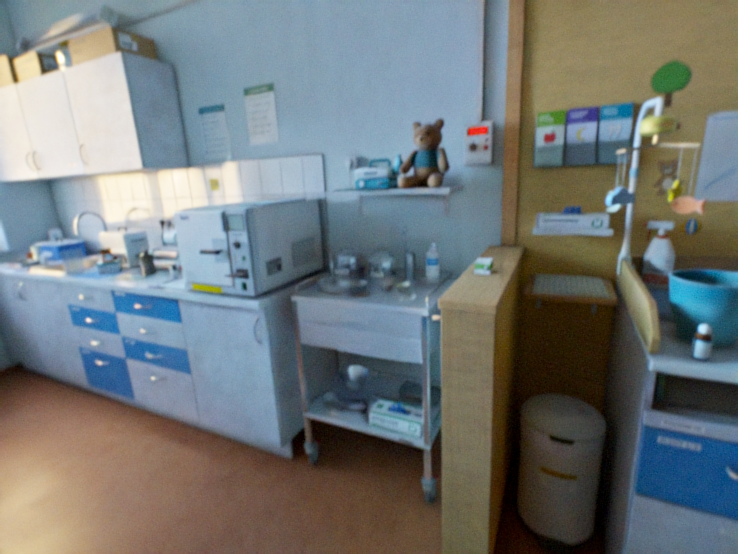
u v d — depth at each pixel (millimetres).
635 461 1032
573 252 1624
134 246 2515
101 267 2363
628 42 1382
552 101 1527
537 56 1512
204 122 2333
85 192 3027
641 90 1399
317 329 1667
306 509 1649
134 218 2839
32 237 3145
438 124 1579
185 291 1893
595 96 1462
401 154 1847
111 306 2230
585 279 1573
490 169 1688
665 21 1326
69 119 2376
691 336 995
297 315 1699
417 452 1951
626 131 1429
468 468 1141
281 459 1953
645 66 1378
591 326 1662
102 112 2225
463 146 1715
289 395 1907
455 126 1709
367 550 1454
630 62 1393
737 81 1284
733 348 963
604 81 1439
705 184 1382
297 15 1909
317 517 1607
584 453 1311
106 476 1901
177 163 2388
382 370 2201
